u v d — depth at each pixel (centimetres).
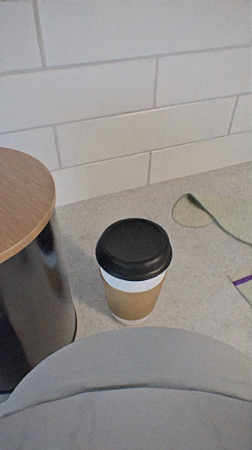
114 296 28.7
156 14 33.7
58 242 23.3
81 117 38.2
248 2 36.5
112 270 25.7
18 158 23.7
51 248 21.7
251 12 37.4
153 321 33.5
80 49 33.3
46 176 22.1
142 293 27.3
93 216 44.8
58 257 23.5
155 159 46.8
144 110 41.0
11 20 29.4
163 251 25.7
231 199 45.9
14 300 20.3
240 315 34.2
